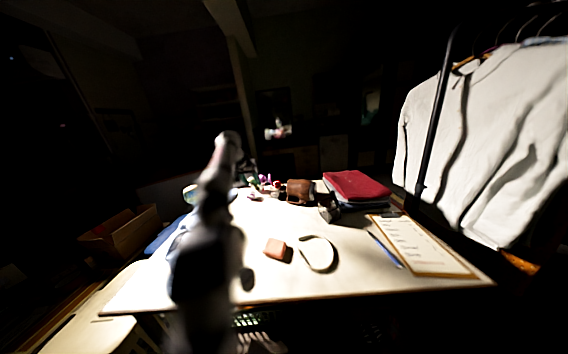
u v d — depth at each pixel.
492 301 0.622
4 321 0.575
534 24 1.438
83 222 1.636
